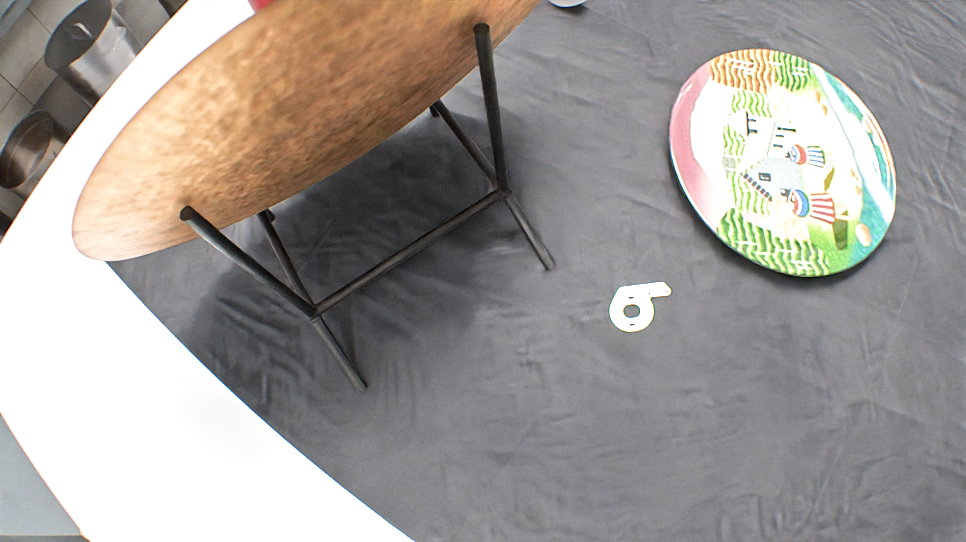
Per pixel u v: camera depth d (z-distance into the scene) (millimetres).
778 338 528
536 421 524
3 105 1459
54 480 532
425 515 504
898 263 539
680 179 561
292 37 243
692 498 489
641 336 541
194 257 604
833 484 477
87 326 590
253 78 252
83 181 657
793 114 592
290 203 614
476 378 541
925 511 453
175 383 561
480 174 606
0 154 1294
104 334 585
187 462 533
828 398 504
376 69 312
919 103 599
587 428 519
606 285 559
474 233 586
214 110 254
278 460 529
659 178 590
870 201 548
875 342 516
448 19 316
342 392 546
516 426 524
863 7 652
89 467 536
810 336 525
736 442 501
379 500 511
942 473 462
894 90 607
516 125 621
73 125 1473
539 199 592
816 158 573
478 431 525
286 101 283
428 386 542
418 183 608
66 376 572
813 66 596
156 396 557
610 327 546
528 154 609
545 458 513
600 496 498
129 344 578
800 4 656
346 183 615
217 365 563
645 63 636
